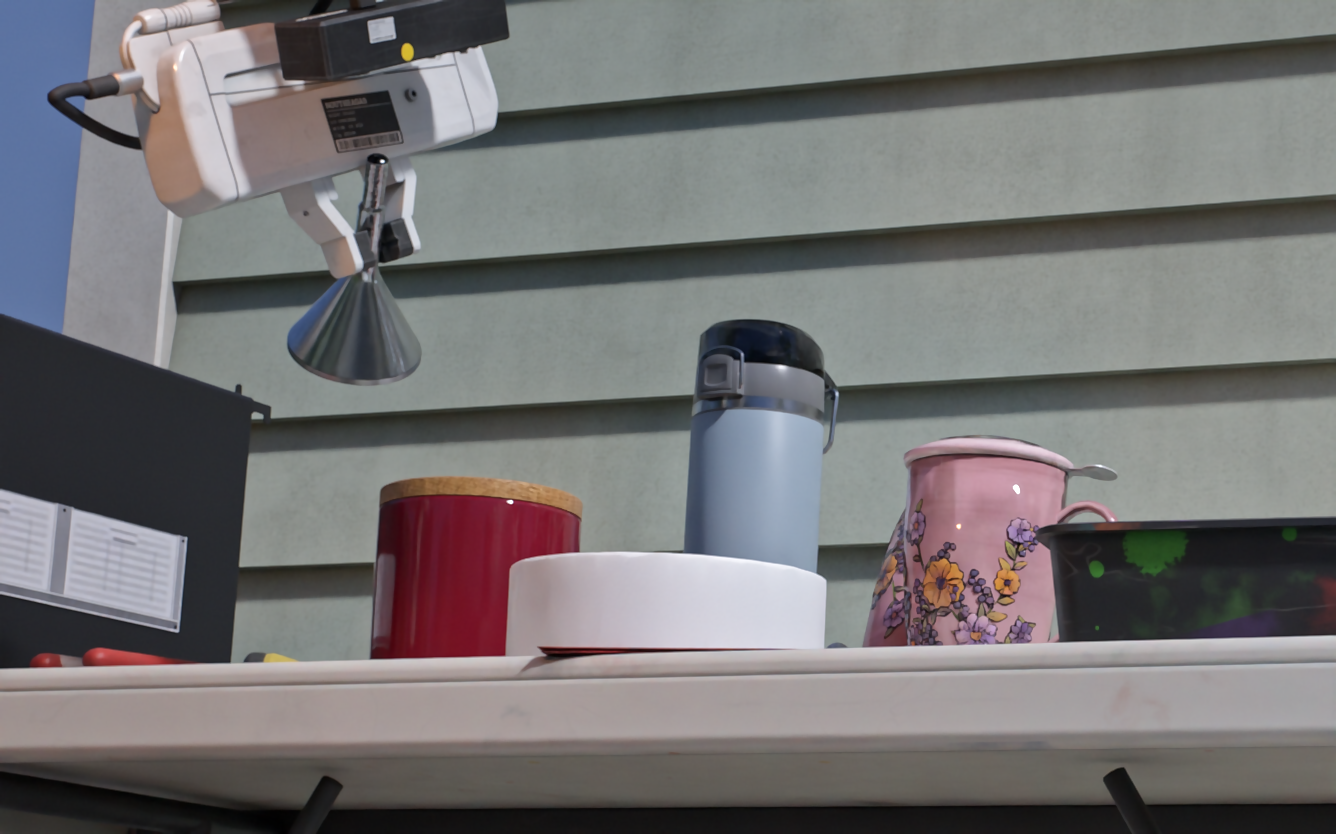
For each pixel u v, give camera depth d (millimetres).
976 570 1416
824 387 1696
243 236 2164
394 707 1286
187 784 1753
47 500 1577
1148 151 1939
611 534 2011
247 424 1731
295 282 2151
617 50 2091
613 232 2058
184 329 2171
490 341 2079
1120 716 1175
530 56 2114
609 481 2025
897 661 1211
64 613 1584
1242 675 1162
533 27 2121
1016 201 1960
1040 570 1431
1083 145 1957
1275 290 1892
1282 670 1157
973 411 1950
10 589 1548
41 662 1391
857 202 2000
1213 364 1889
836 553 1965
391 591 1484
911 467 1451
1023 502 1427
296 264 2140
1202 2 1947
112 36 2226
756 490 1641
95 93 1208
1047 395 1936
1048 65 1981
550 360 2057
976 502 1421
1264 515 1859
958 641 1415
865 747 1214
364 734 1288
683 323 2031
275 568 2107
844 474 1967
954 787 1650
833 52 2030
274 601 2100
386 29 1257
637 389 2026
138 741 1326
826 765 1550
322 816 1632
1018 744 1191
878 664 1214
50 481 1580
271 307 2151
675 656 1247
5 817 1877
